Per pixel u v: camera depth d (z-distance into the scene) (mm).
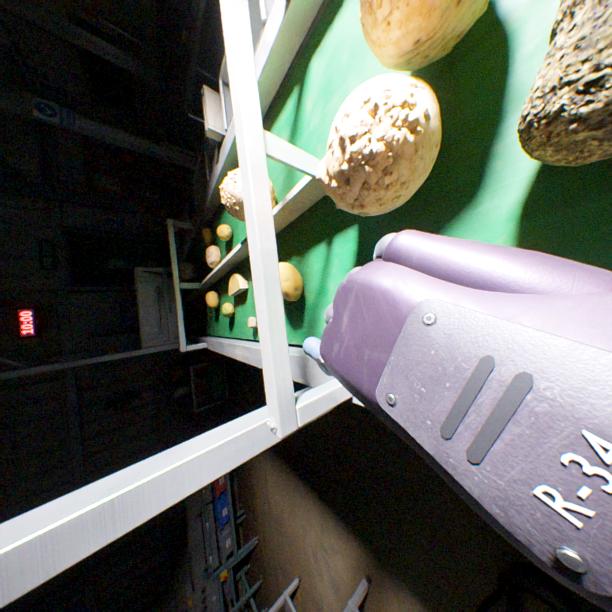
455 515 945
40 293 2764
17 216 2686
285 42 358
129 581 3022
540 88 119
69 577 2675
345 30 293
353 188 183
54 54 2482
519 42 164
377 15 161
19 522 156
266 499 2840
